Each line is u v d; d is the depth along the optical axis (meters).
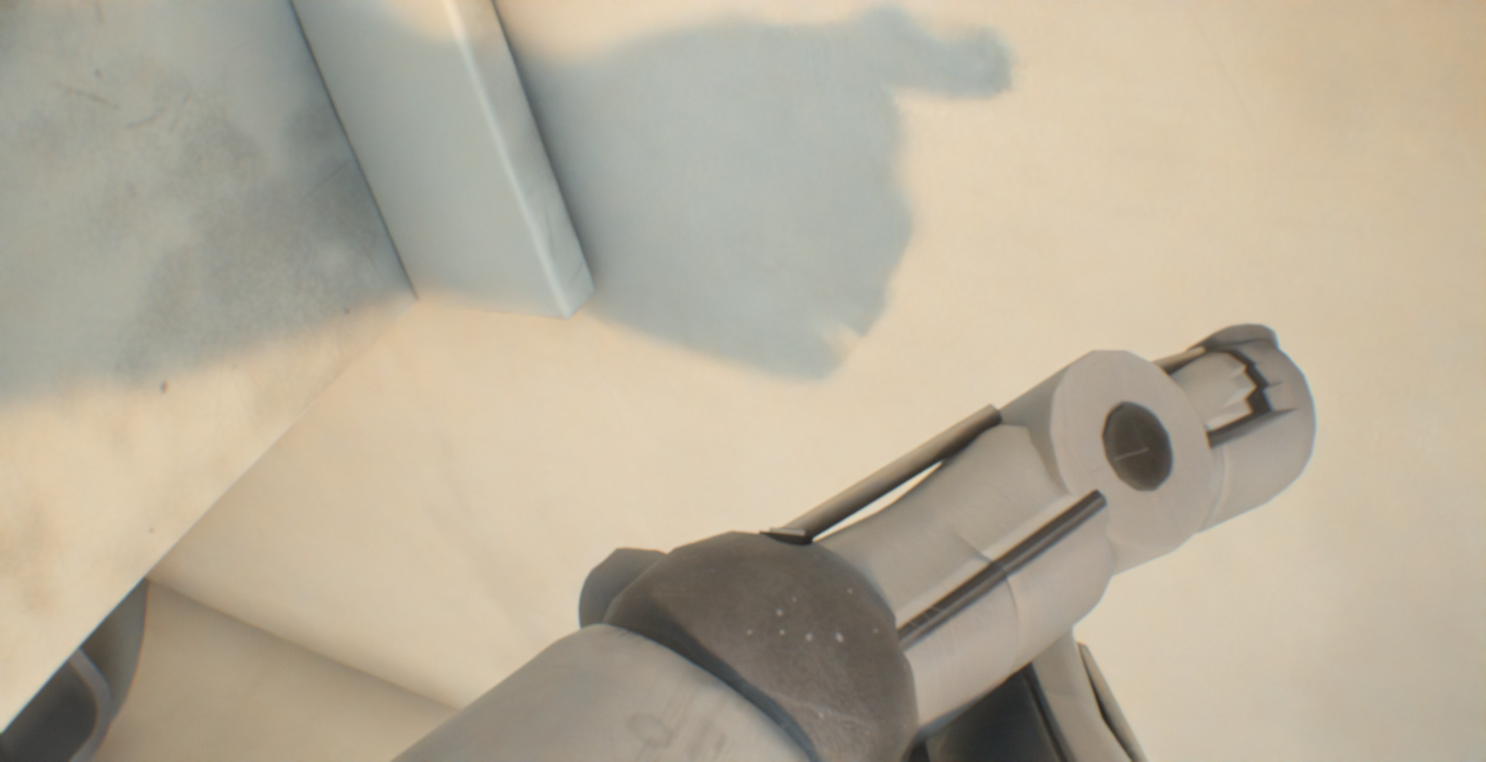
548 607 0.572
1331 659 0.355
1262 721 0.388
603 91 0.354
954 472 0.093
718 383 0.412
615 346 0.426
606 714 0.068
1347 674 0.355
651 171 0.366
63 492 0.315
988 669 0.085
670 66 0.337
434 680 0.706
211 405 0.358
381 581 0.652
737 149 0.345
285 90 0.366
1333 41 0.242
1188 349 0.115
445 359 0.482
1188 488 0.096
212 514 0.726
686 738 0.068
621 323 0.416
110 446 0.328
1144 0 0.259
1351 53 0.241
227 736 0.739
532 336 0.445
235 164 0.354
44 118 0.295
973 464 0.093
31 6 0.285
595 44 0.344
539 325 0.439
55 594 0.315
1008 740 0.089
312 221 0.384
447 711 0.717
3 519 0.299
